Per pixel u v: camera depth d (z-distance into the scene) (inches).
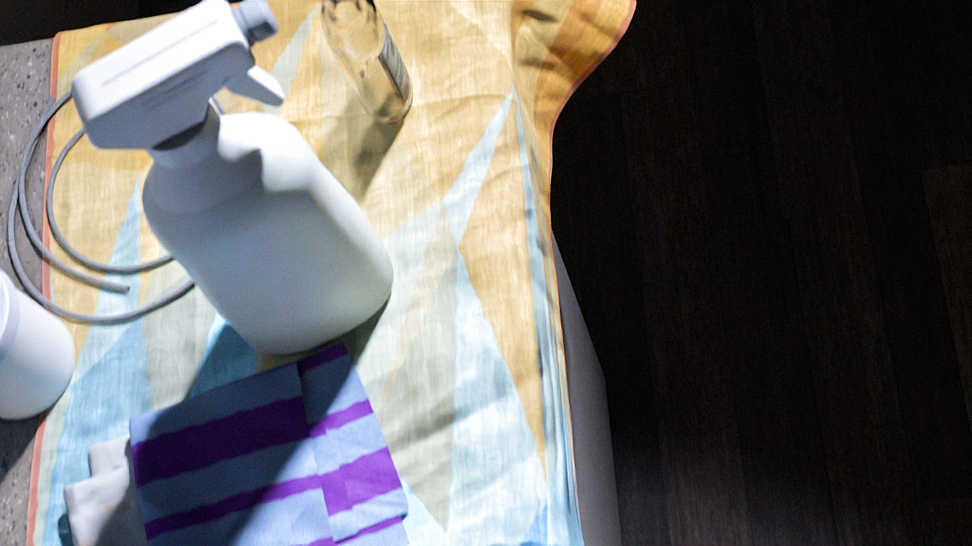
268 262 28.00
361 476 30.81
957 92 69.82
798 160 70.14
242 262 27.63
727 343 67.68
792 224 69.09
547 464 30.73
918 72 70.55
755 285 68.39
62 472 32.26
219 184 25.87
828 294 67.59
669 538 65.10
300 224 27.50
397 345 31.82
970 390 64.87
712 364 67.47
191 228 26.37
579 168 72.15
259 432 31.15
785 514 64.52
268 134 26.38
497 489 30.29
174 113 23.82
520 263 32.12
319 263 28.92
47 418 32.78
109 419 32.48
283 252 27.94
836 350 66.62
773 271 68.46
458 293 31.97
